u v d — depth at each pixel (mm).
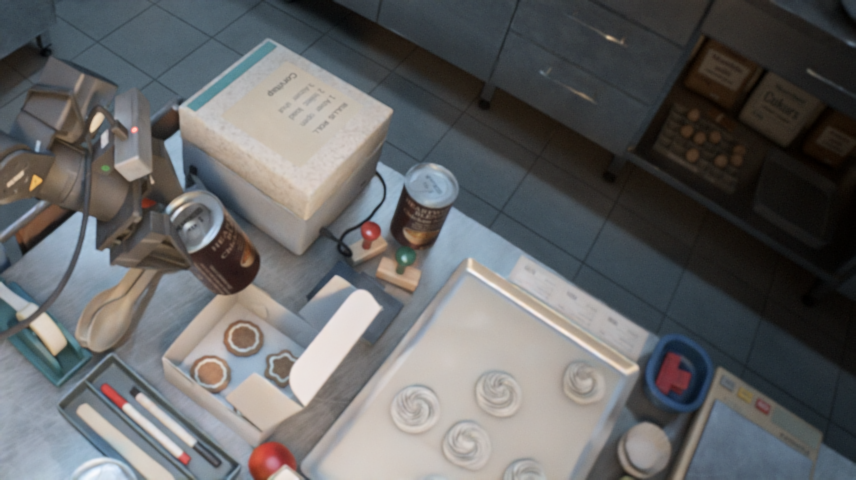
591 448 833
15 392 889
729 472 760
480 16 2223
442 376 910
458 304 982
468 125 2433
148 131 669
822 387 1742
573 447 837
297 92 1037
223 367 913
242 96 1030
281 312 917
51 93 635
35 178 620
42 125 647
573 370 892
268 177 961
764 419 811
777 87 2052
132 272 983
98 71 2578
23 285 996
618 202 2214
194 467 829
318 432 863
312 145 971
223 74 1059
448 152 2351
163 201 803
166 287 1000
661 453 798
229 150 989
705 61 2216
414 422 849
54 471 822
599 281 2017
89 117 635
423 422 849
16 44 2412
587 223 2159
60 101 641
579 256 2077
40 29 2467
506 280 988
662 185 2262
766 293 1966
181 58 2629
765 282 1993
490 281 1004
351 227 1067
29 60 2612
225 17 2788
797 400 1723
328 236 1022
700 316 1923
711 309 1938
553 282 1005
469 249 1047
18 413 870
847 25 1465
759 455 771
